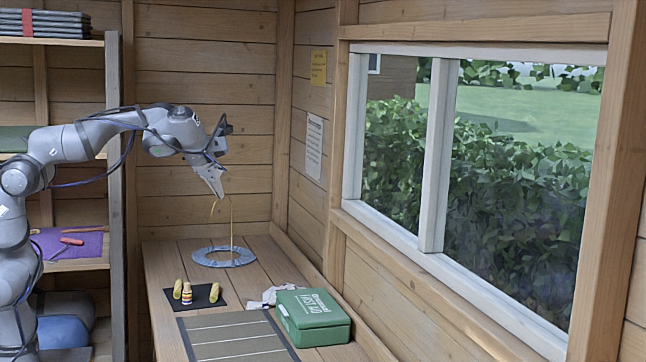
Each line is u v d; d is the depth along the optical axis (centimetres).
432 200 158.5
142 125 185.6
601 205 96.4
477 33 127.9
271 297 216.9
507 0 129.6
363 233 190.3
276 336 189.4
